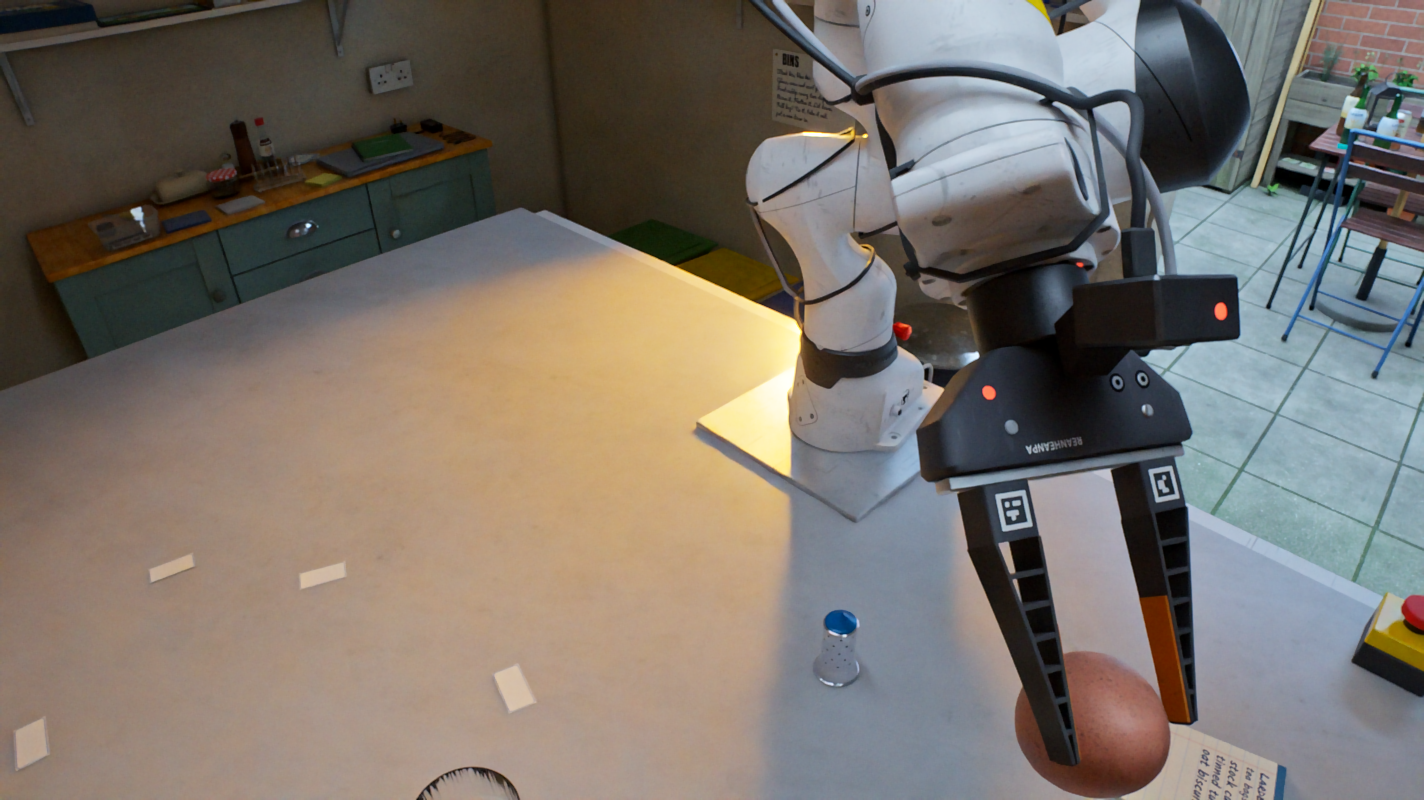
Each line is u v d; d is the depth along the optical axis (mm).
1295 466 2450
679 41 2566
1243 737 717
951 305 2074
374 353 1330
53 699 758
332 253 2380
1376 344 2869
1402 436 2566
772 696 783
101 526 976
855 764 718
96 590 884
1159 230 362
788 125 2394
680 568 928
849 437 1077
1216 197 4466
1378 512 2258
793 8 2207
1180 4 379
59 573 906
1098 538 951
